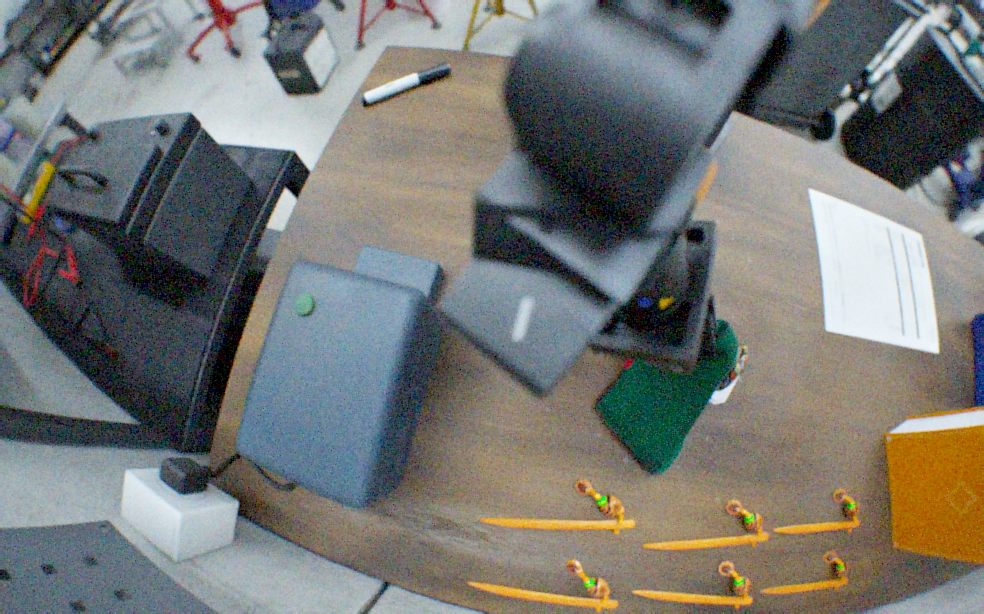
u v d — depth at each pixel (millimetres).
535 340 145
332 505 335
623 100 85
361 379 268
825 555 294
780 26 102
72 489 170
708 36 82
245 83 1755
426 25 1826
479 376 377
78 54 2482
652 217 100
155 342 436
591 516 333
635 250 133
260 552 277
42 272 481
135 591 117
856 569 284
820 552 300
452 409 367
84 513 158
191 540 210
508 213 139
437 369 379
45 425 188
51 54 2397
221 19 1718
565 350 143
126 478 205
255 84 1744
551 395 370
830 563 293
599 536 326
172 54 1985
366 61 1742
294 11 1384
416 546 324
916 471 272
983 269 408
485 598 307
